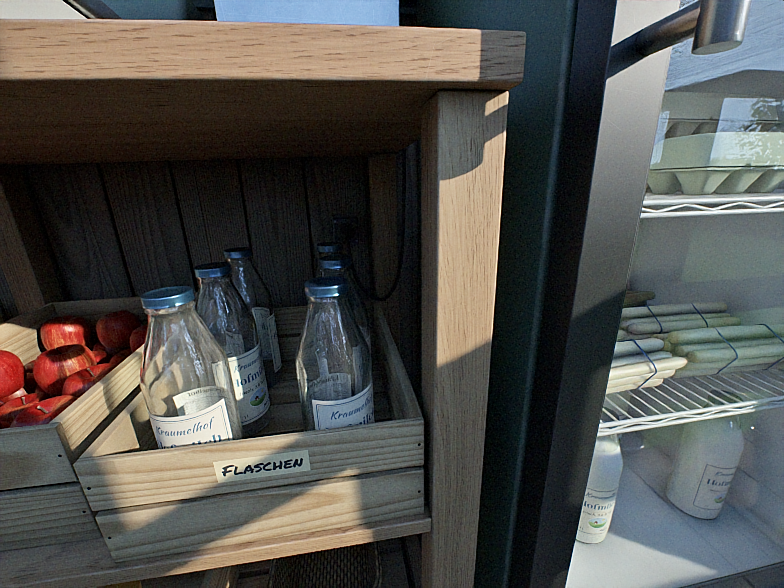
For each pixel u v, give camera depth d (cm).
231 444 32.5
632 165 25.2
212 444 32.6
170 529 34.3
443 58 22.6
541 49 29.5
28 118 29.0
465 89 25.1
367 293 76.7
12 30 18.8
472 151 26.4
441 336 31.0
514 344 38.6
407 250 89.5
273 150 61.2
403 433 35.1
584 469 34.5
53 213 74.4
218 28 20.3
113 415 40.7
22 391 55.2
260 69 21.3
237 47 20.7
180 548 35.3
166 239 79.7
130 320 67.4
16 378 52.4
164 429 34.5
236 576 65.0
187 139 44.6
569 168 27.3
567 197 27.8
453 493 37.3
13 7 25.6
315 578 65.1
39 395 51.5
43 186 72.5
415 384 102.6
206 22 20.1
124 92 22.8
